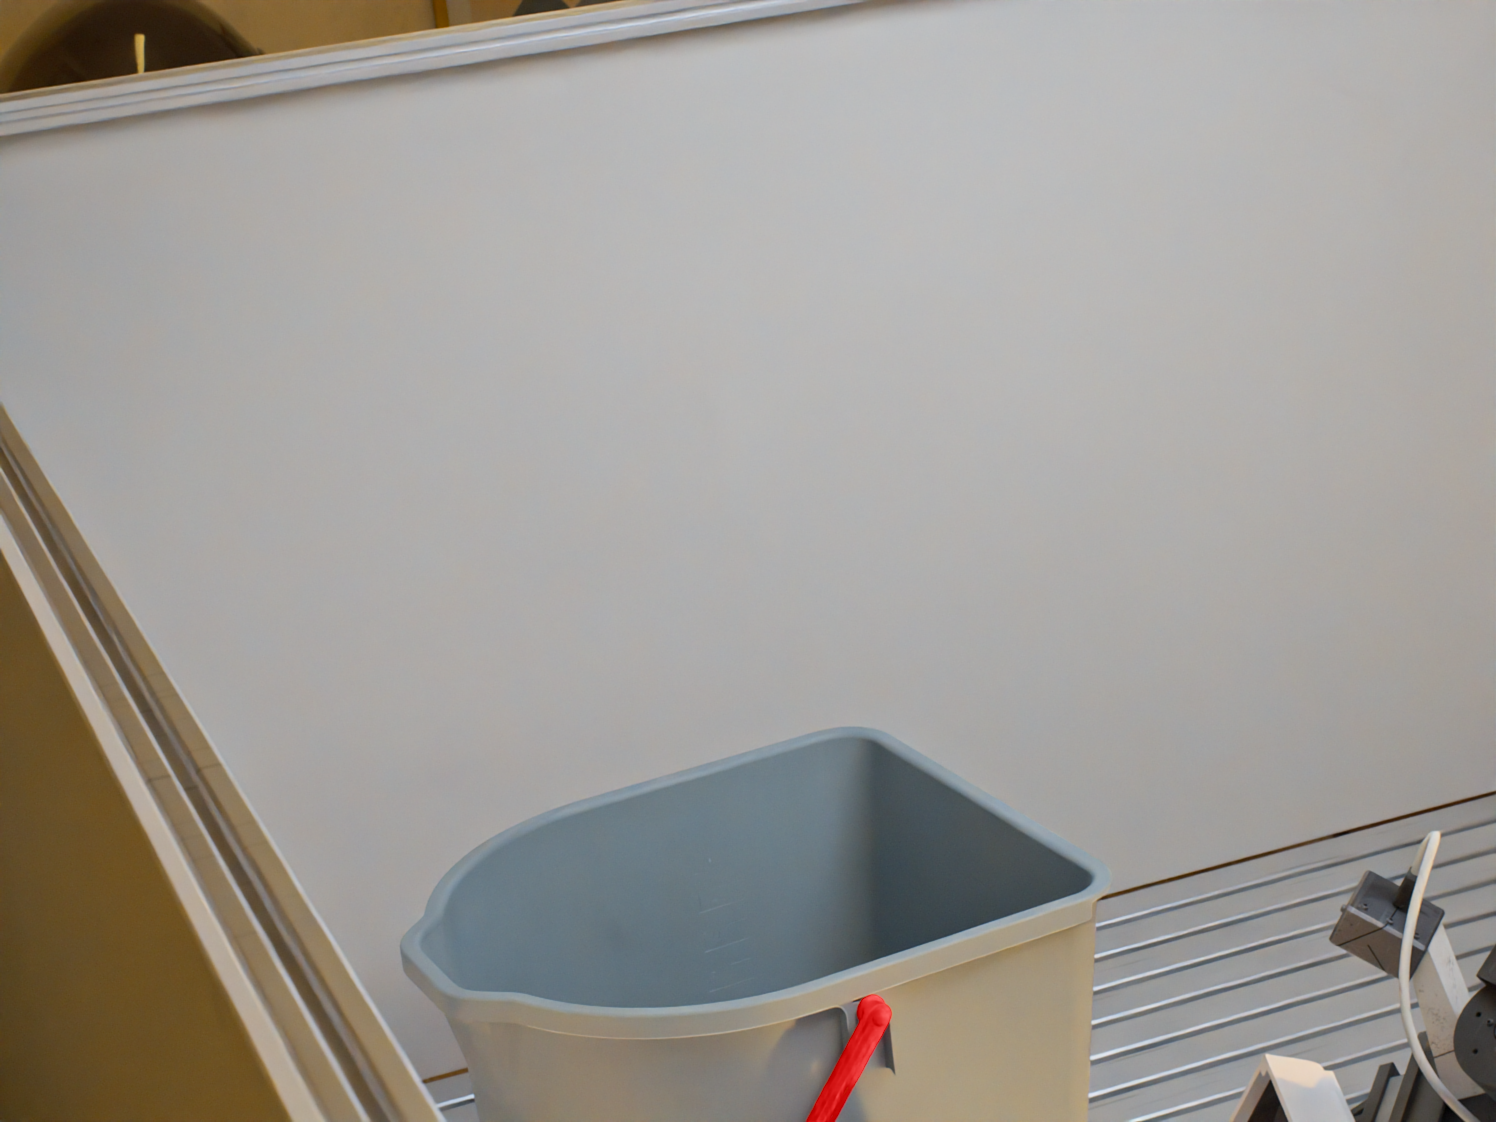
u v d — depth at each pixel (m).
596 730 1.979
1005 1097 1.593
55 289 1.766
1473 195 2.121
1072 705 2.113
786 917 1.831
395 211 1.831
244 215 1.796
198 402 1.817
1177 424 2.082
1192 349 2.070
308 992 0.599
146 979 0.732
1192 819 2.179
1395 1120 1.408
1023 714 2.100
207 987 0.616
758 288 1.935
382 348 1.851
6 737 1.016
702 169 1.898
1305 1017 1.969
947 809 1.737
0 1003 1.416
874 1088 1.548
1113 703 2.126
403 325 1.852
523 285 1.874
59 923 0.963
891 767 1.792
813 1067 1.526
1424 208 2.109
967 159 1.966
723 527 1.973
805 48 1.902
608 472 1.931
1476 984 1.993
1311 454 2.130
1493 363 2.168
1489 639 2.235
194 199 1.783
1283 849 3.949
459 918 1.667
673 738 2.002
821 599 2.015
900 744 1.791
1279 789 2.201
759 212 1.921
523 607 1.935
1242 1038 1.950
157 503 1.825
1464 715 2.246
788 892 1.827
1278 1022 1.966
